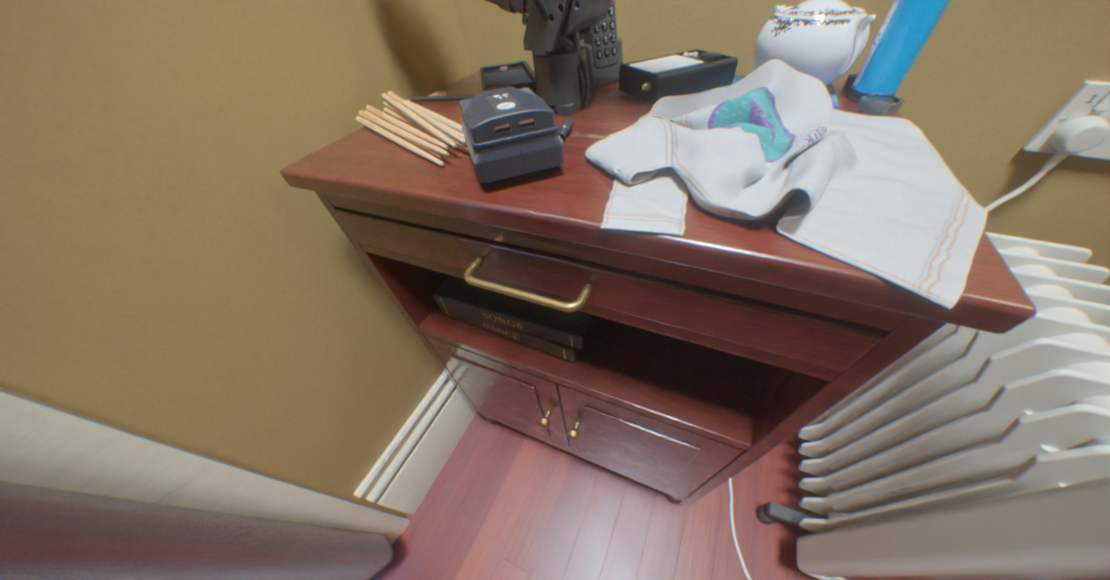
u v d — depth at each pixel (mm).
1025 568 267
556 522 757
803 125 263
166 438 336
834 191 216
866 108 309
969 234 180
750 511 737
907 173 227
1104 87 314
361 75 426
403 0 448
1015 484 302
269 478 438
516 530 752
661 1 425
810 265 178
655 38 458
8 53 202
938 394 440
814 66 315
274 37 332
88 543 240
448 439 852
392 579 705
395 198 287
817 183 175
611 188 248
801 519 657
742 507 743
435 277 567
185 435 351
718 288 232
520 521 764
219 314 354
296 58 355
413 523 777
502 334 523
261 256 378
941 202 202
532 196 250
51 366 254
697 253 201
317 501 517
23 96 212
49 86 221
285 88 354
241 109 325
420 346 684
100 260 265
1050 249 391
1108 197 374
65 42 221
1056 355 305
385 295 565
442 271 379
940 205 200
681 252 205
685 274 235
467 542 743
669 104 329
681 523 734
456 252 330
